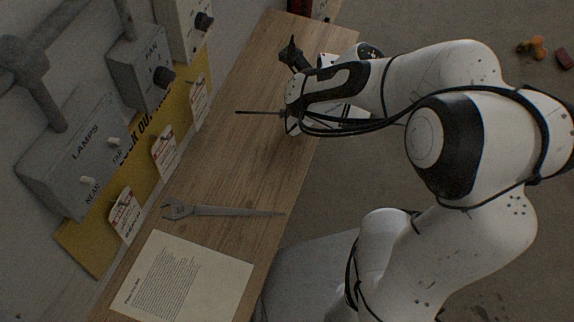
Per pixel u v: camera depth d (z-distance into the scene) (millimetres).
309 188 2061
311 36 1303
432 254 556
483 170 468
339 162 2144
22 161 544
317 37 1301
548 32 2707
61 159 546
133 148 801
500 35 2674
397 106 630
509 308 1805
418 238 579
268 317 1027
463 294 1827
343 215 1995
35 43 461
